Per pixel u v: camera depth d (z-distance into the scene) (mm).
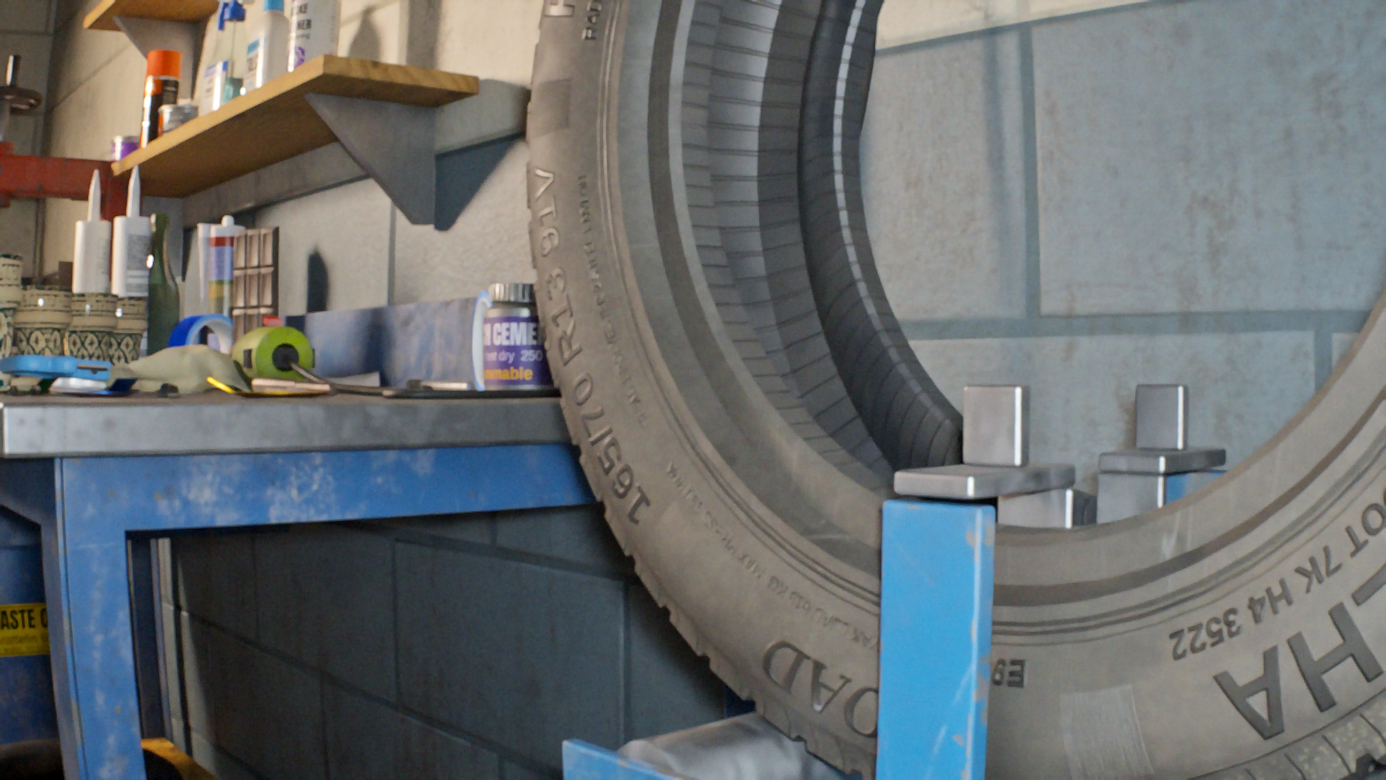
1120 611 388
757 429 521
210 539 2022
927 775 411
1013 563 433
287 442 732
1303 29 743
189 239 2100
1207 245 803
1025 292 912
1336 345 736
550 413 865
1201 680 360
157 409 673
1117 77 850
